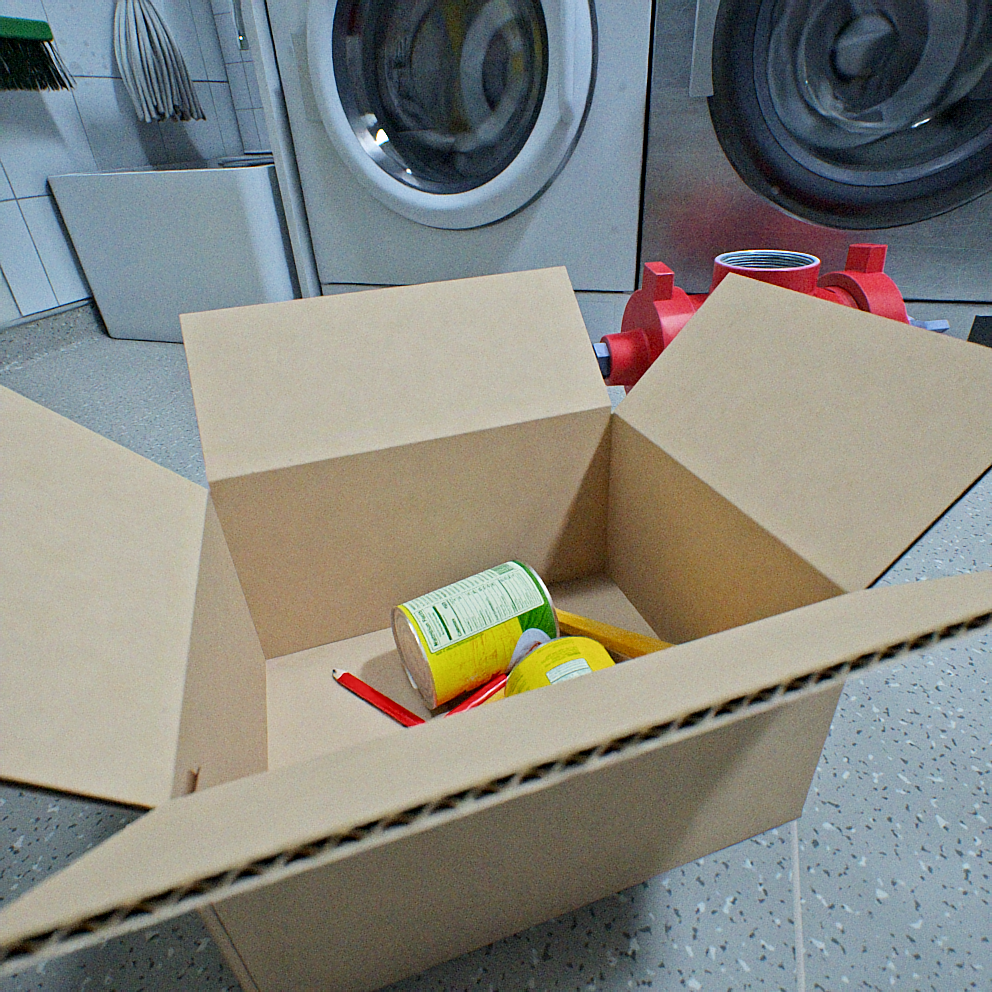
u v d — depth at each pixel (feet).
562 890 1.071
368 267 3.789
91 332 4.473
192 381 1.422
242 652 1.358
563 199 3.228
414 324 1.568
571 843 1.007
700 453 1.334
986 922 1.069
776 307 1.365
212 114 5.207
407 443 1.478
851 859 1.169
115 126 4.431
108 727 0.754
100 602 0.901
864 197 2.680
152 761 0.758
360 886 0.880
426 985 1.033
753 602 1.217
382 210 3.581
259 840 0.388
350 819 0.377
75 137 4.180
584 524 1.774
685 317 2.133
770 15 2.545
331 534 1.528
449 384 1.540
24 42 3.606
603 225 3.227
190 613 1.014
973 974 1.007
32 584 0.844
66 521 0.986
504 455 1.579
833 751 1.364
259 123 5.402
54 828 1.304
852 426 1.103
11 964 0.326
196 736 0.893
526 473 1.627
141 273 4.104
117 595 0.935
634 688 0.589
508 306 1.634
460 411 1.526
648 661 0.784
